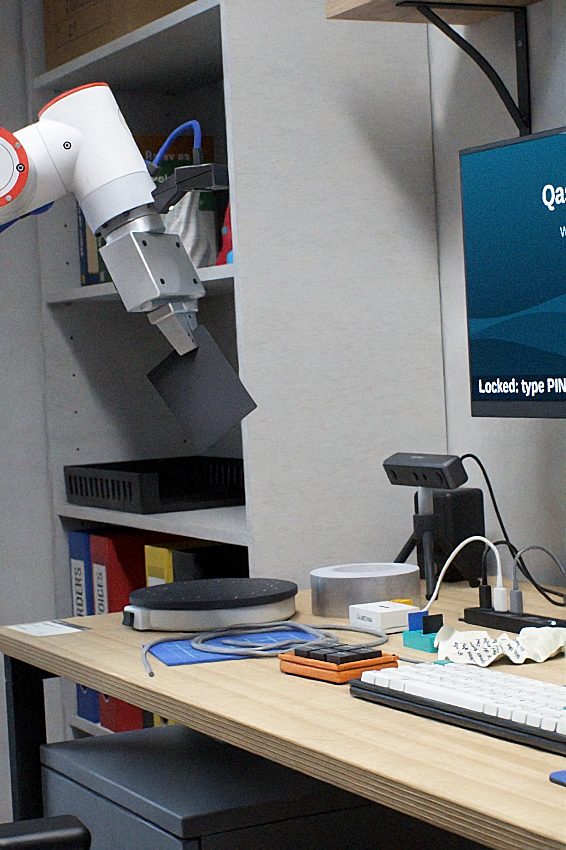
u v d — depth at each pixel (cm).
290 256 238.8
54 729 312.1
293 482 239.5
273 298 237.8
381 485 245.8
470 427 245.7
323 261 241.2
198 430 181.7
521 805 120.5
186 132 315.9
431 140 248.8
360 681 159.4
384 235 245.5
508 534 239.1
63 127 179.9
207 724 159.3
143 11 270.7
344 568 216.6
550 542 230.7
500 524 224.3
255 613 203.5
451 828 123.6
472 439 245.5
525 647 174.4
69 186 181.7
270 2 237.0
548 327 202.3
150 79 298.4
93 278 302.6
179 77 297.9
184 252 186.4
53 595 311.7
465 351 245.6
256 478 236.9
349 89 242.7
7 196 168.6
